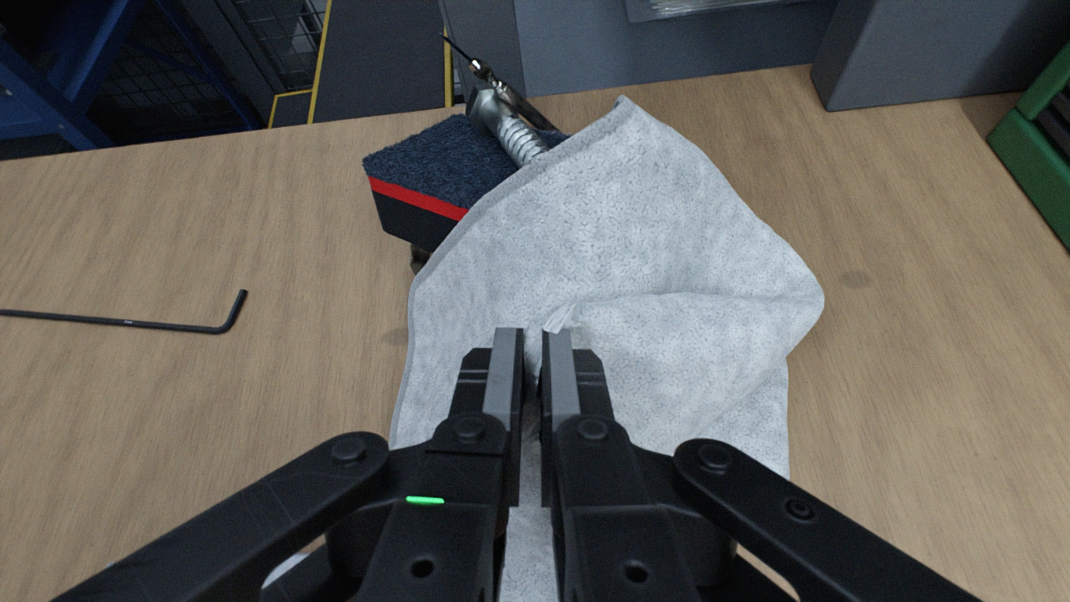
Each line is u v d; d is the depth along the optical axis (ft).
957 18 0.731
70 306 0.867
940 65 0.797
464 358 0.397
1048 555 0.551
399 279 0.816
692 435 0.555
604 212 0.492
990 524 0.570
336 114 3.072
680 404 0.505
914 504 0.587
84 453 0.737
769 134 0.868
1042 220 0.735
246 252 0.878
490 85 0.685
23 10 3.446
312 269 0.845
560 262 0.508
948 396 0.638
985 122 0.828
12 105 3.161
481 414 0.307
